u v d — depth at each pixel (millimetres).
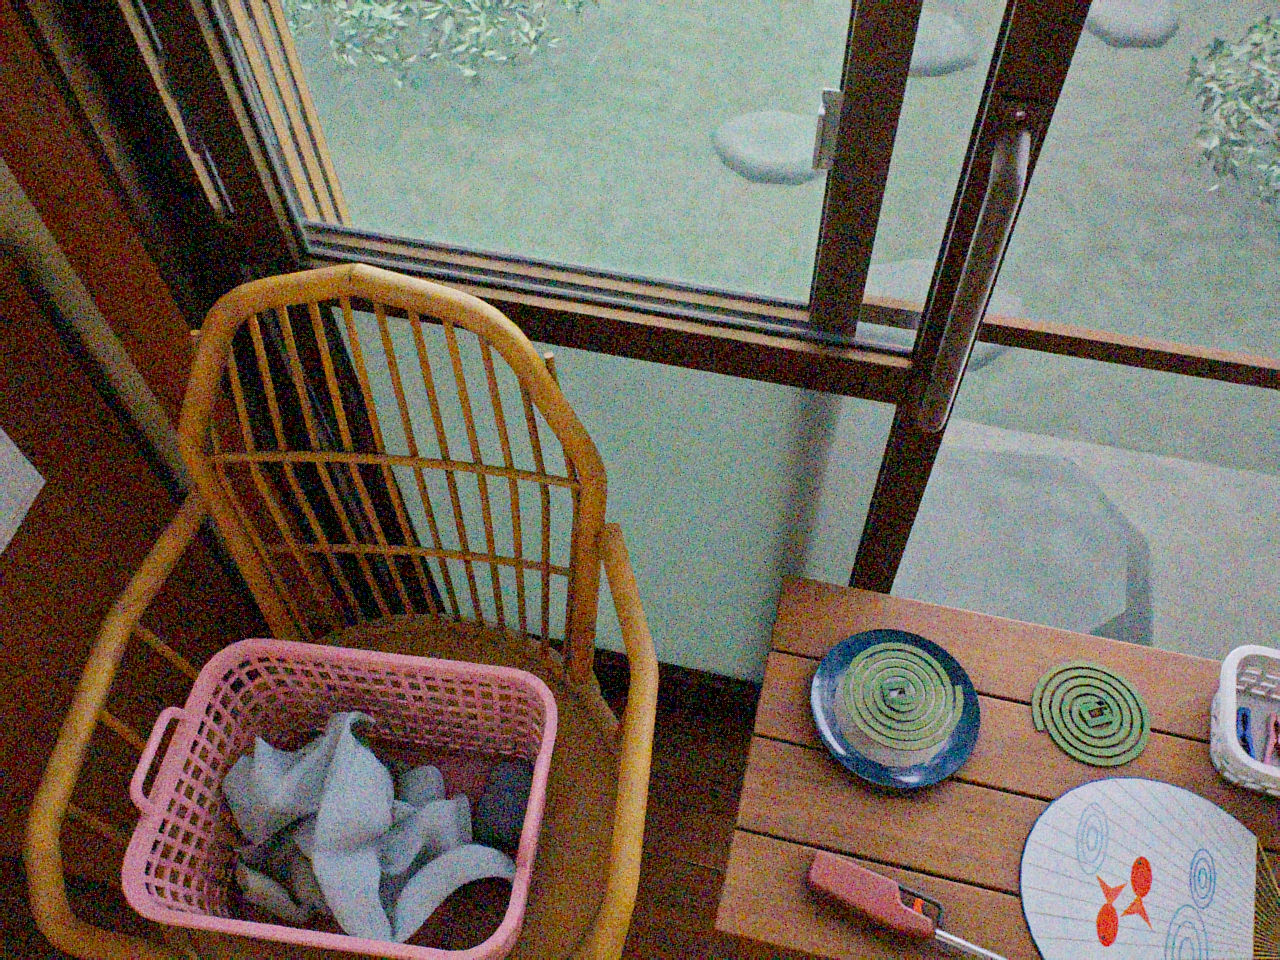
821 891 1019
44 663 1325
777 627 1198
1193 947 996
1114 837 1056
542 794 1054
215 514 1189
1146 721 1123
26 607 1276
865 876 1019
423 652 1383
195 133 971
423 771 1223
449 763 1291
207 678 1132
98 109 975
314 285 976
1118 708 1136
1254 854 1044
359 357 1048
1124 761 1099
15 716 1292
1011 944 1004
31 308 1195
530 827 998
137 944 1108
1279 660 1084
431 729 1248
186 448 1121
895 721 1128
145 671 1539
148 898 1019
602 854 1232
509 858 1178
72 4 921
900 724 1080
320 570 1648
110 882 1557
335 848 1093
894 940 1008
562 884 1214
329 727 1172
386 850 1146
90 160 1010
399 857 1136
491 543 1237
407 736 1272
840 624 1199
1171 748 1110
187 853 1113
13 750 1300
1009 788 1089
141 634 1176
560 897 1206
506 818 1194
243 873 1148
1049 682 1155
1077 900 1023
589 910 1197
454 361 1036
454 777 1281
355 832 1094
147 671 1544
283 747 1285
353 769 1114
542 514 1166
